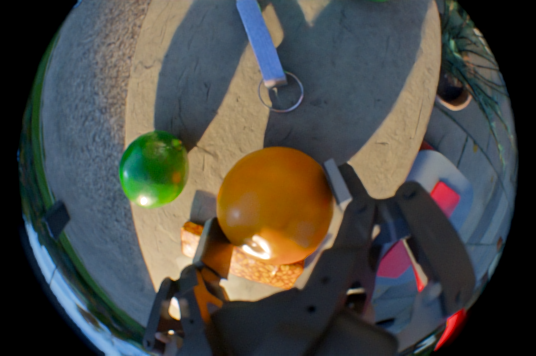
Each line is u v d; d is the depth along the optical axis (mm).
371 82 119
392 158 137
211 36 123
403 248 467
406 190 58
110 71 606
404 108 121
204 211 184
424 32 89
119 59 580
